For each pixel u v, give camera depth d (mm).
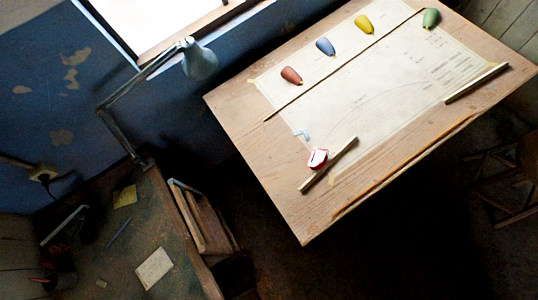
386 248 1736
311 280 1732
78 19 823
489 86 1097
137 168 1364
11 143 1006
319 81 1222
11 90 868
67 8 786
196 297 1102
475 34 1199
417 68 1178
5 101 883
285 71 1234
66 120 1064
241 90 1276
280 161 1111
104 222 1288
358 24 1297
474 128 1942
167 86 1225
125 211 1293
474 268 1625
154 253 1190
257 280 1780
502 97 1058
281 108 1200
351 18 1339
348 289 1682
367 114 1131
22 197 1237
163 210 1266
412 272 1665
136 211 1284
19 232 1247
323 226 990
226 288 1790
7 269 1101
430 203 1798
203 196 1586
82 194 1364
